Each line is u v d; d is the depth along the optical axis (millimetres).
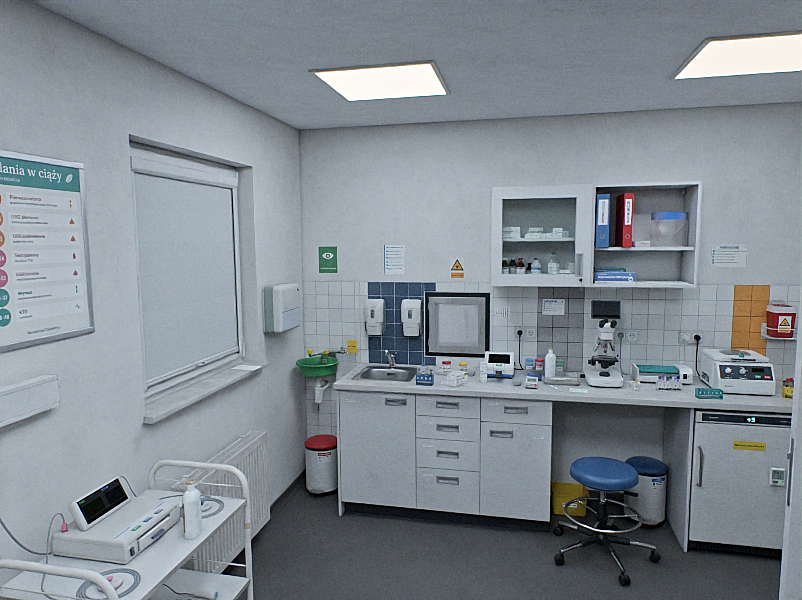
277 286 3538
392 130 3938
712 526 3186
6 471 1805
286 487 3970
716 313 3598
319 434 4308
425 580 3002
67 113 2023
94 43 2144
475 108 3471
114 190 2260
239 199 3443
